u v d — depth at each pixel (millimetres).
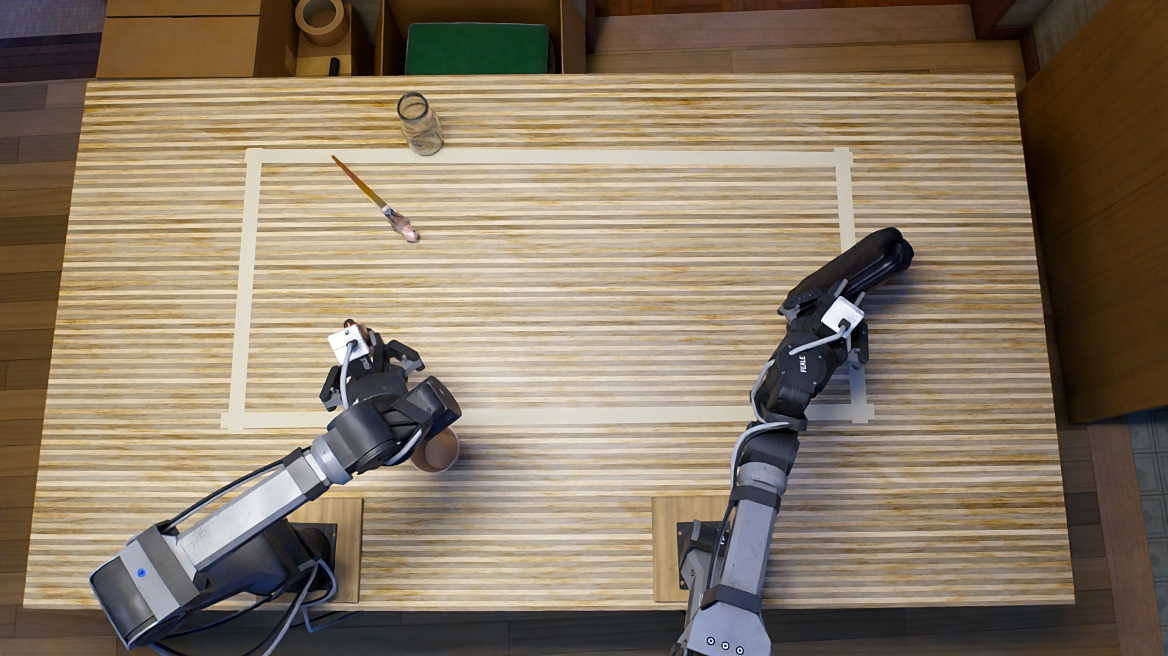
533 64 1961
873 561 1260
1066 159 2017
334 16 1967
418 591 1254
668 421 1304
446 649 1963
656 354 1326
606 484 1285
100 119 1413
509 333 1334
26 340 2118
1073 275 2012
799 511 1275
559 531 1271
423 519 1276
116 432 1304
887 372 1318
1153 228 1716
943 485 1282
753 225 1369
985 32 2242
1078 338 2002
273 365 1325
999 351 1324
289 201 1381
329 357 1327
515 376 1320
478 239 1366
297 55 1946
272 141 1403
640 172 1388
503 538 1269
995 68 2260
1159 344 1714
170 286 1352
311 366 1324
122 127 1410
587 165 1391
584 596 1252
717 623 861
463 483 1286
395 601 1251
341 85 1423
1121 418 2065
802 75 1423
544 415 1307
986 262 1354
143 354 1330
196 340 1334
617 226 1369
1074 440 2055
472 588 1255
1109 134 1845
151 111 1415
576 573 1258
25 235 2176
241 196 1383
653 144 1398
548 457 1294
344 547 1257
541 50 1971
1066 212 2028
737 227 1368
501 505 1279
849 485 1283
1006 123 1404
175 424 1307
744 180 1384
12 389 2093
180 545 839
